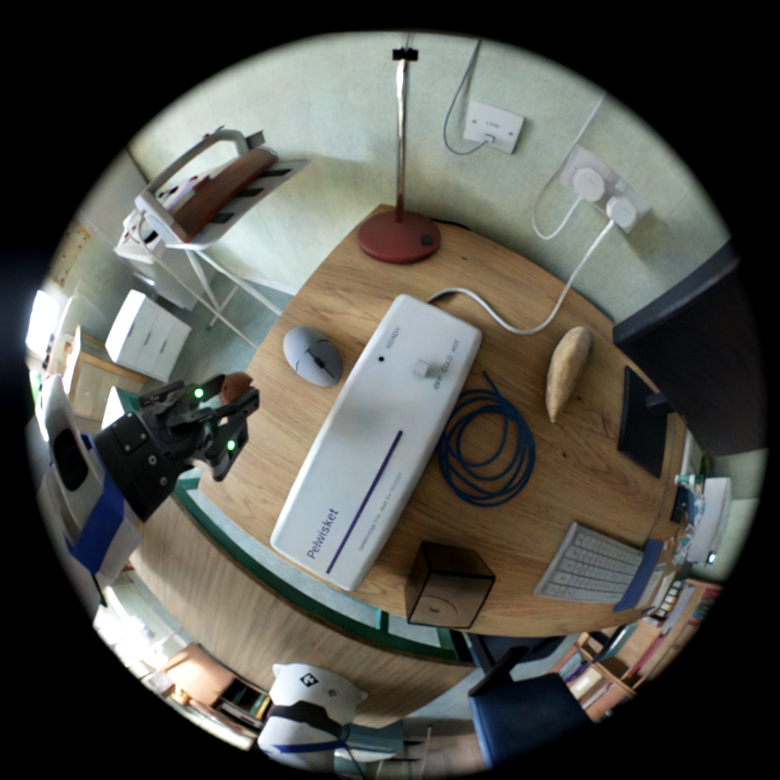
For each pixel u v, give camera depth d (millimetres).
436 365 231
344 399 223
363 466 212
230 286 1160
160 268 703
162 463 96
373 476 210
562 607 230
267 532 257
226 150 242
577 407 296
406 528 264
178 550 231
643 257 189
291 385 294
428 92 115
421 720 558
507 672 240
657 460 265
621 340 191
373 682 196
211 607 212
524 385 300
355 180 367
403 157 195
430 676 201
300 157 308
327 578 190
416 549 259
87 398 481
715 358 71
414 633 816
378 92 127
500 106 104
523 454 278
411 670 206
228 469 142
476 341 238
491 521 266
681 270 128
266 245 754
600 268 289
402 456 214
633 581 220
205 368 1054
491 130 156
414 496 272
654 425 279
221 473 131
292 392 293
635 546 244
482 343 310
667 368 157
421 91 115
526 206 278
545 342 314
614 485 272
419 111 162
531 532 262
